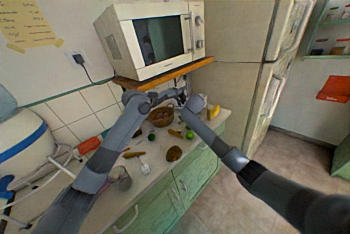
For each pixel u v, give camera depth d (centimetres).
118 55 53.3
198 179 102.6
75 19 55.8
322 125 136.7
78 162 71.1
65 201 30.4
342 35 99.7
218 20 72.7
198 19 56.5
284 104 153.3
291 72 133.6
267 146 158.1
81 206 31.7
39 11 48.5
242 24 65.3
